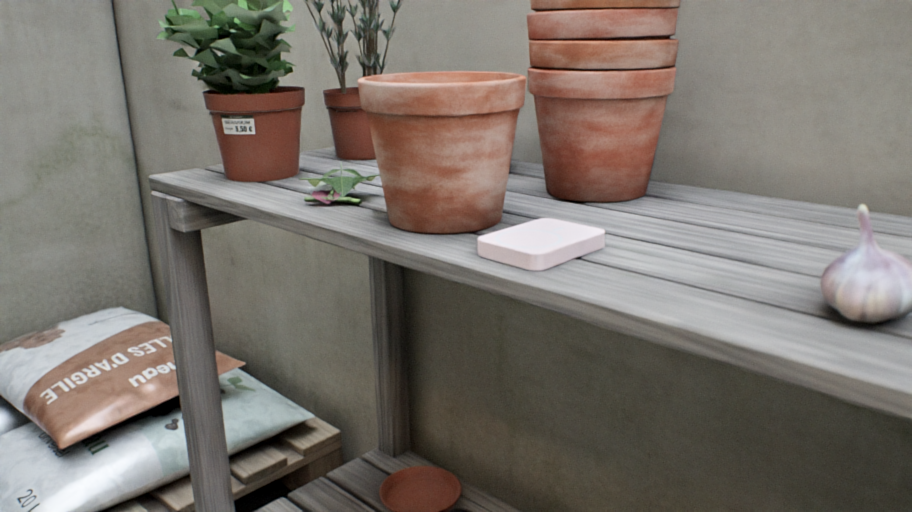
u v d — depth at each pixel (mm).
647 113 735
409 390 1328
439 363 1253
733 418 896
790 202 754
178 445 1285
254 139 874
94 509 1185
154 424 1310
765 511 895
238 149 880
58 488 1177
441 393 1268
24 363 1390
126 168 1889
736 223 681
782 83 770
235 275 1679
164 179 918
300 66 1335
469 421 1234
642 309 485
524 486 1177
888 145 716
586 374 1038
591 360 1026
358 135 1009
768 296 504
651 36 709
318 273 1445
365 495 1201
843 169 748
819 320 463
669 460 974
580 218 708
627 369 988
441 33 1082
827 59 736
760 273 549
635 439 1005
